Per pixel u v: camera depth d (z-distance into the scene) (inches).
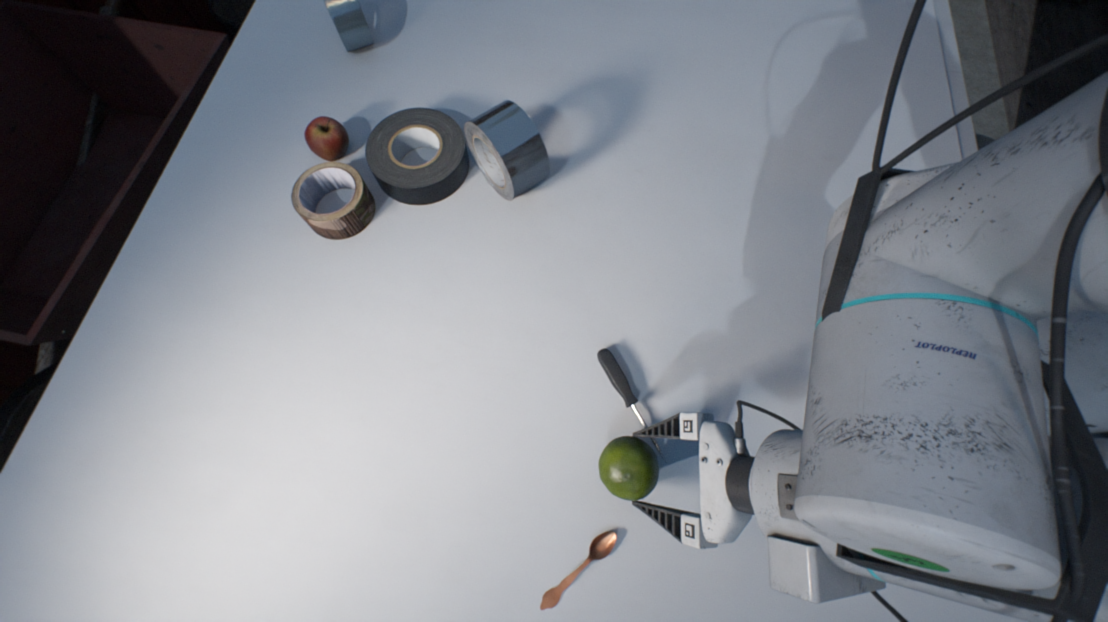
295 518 21.76
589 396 23.86
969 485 7.51
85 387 23.80
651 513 19.69
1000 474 7.54
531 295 25.78
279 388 23.87
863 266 10.31
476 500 22.10
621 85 31.11
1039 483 7.64
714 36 32.74
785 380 24.24
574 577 20.86
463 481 22.39
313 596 20.67
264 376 24.08
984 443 7.75
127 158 51.94
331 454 22.77
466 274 26.19
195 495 22.07
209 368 24.20
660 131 29.80
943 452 7.81
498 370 24.29
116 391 23.74
